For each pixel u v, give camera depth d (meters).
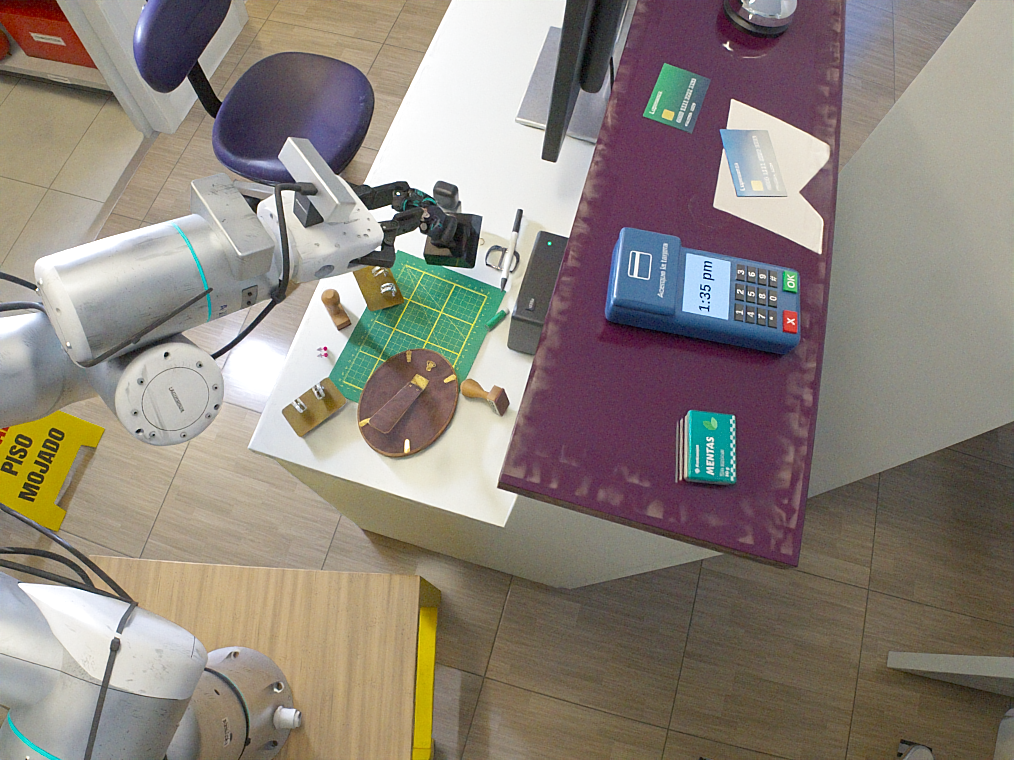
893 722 1.425
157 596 0.808
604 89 1.048
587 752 1.385
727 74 0.664
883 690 1.451
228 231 0.525
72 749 0.381
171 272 0.509
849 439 1.242
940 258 0.836
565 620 1.485
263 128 1.350
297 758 0.751
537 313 0.793
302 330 0.885
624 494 0.502
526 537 0.832
